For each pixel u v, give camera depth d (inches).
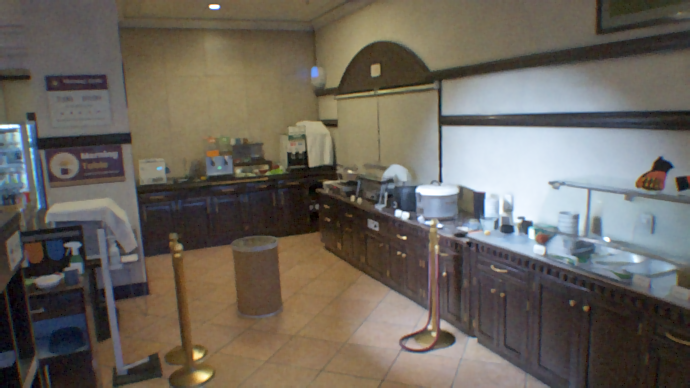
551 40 142.43
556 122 143.06
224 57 290.75
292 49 306.18
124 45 268.77
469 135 181.74
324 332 162.63
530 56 147.41
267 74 302.20
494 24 163.23
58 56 181.06
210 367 140.69
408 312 175.73
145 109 277.56
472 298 147.14
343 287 204.07
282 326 168.67
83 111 186.31
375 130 247.76
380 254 201.88
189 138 289.23
